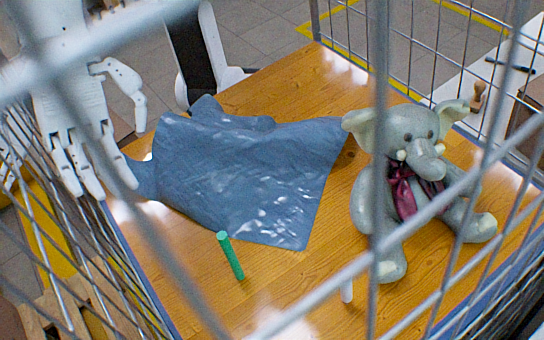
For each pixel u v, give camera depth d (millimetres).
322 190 792
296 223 753
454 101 625
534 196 706
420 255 678
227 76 1413
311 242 729
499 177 744
